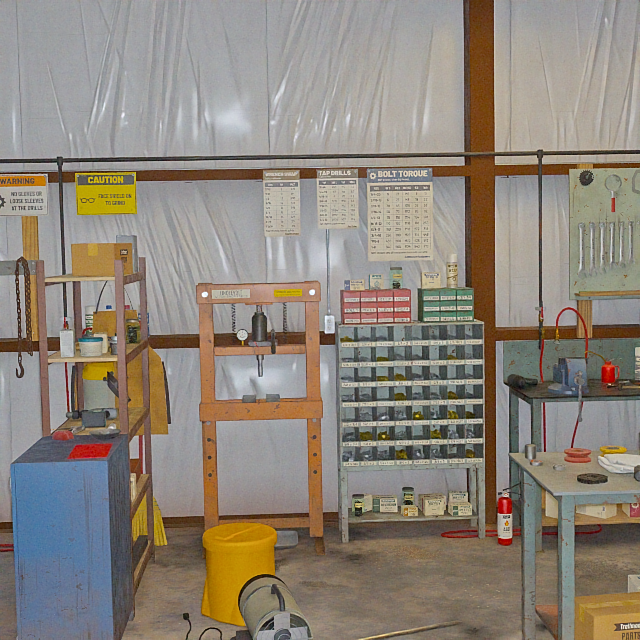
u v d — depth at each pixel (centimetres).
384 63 635.2
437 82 636.5
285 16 629.8
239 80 630.9
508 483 659.3
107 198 612.7
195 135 633.0
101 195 612.4
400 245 623.1
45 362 478.3
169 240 637.1
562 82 640.4
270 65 631.5
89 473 421.4
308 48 632.1
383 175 619.4
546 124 642.9
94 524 423.1
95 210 612.9
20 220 631.8
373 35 632.2
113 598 429.1
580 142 645.9
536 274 649.4
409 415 613.4
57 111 627.5
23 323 637.9
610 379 619.2
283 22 630.0
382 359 614.4
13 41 623.5
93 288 636.6
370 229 621.5
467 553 580.7
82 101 627.4
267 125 635.7
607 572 543.3
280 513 655.5
